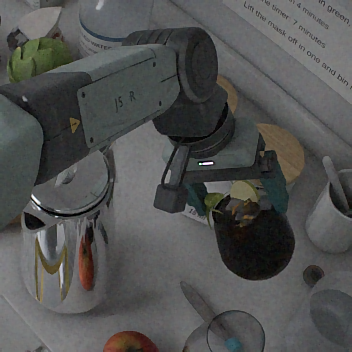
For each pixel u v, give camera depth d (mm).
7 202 390
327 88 915
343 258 907
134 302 831
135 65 490
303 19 863
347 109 908
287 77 967
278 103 991
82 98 436
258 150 663
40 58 911
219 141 631
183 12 1051
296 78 953
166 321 822
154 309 829
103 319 812
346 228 842
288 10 874
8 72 934
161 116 616
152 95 513
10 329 1113
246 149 631
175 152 611
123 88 478
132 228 890
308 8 843
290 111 981
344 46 835
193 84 559
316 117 969
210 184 946
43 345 803
